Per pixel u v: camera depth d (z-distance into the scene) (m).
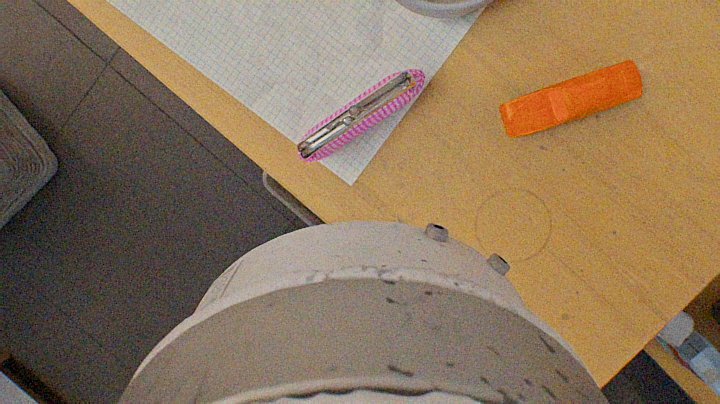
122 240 1.382
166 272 1.382
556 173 0.382
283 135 0.396
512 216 0.389
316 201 0.400
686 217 0.378
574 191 0.382
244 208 1.341
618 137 0.375
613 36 0.366
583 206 0.383
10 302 1.435
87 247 1.393
